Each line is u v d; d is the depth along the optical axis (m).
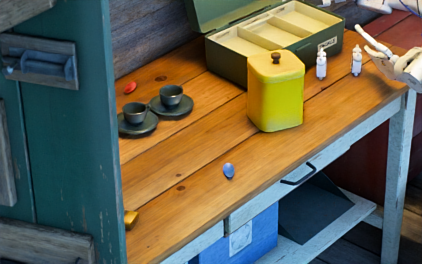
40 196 1.824
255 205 2.733
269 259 3.246
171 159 2.733
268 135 2.821
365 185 3.823
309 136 2.814
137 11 3.074
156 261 2.409
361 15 4.029
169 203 2.573
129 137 2.824
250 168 2.693
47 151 1.768
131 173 2.683
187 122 2.882
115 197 1.770
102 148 1.726
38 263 1.877
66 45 1.635
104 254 1.844
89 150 1.737
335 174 3.899
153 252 2.417
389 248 3.471
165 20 3.187
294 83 2.786
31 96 1.720
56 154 1.765
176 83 3.061
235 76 3.038
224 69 3.062
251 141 2.798
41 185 1.810
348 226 3.379
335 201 3.488
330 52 3.167
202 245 2.636
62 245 1.836
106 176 1.754
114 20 3.015
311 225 3.382
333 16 3.177
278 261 3.237
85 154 1.744
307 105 2.947
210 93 3.010
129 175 2.676
